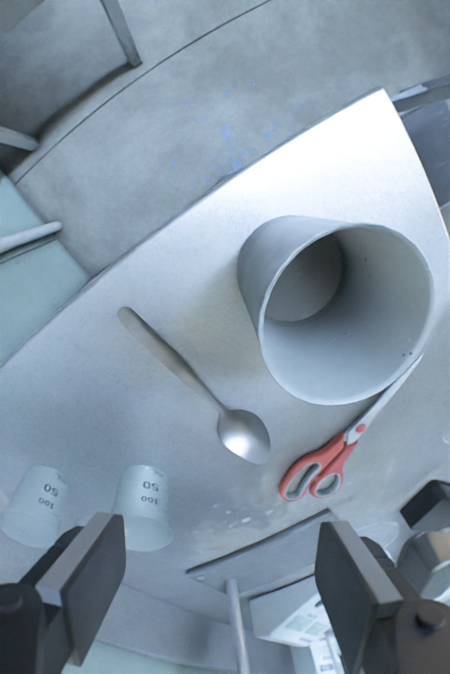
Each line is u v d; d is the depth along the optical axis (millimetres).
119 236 1026
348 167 210
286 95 881
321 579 73
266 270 150
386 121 197
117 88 828
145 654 353
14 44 713
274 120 914
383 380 163
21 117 823
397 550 464
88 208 976
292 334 230
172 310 244
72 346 248
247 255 199
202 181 980
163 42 780
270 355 169
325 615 450
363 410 305
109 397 271
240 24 771
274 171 209
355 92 883
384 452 337
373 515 395
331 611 62
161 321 247
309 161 207
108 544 70
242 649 311
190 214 216
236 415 288
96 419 279
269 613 430
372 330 191
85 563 56
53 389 263
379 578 52
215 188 212
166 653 374
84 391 266
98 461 301
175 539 369
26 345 244
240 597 470
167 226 219
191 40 785
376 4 743
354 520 393
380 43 807
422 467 362
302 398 158
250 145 943
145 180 961
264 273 151
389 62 837
